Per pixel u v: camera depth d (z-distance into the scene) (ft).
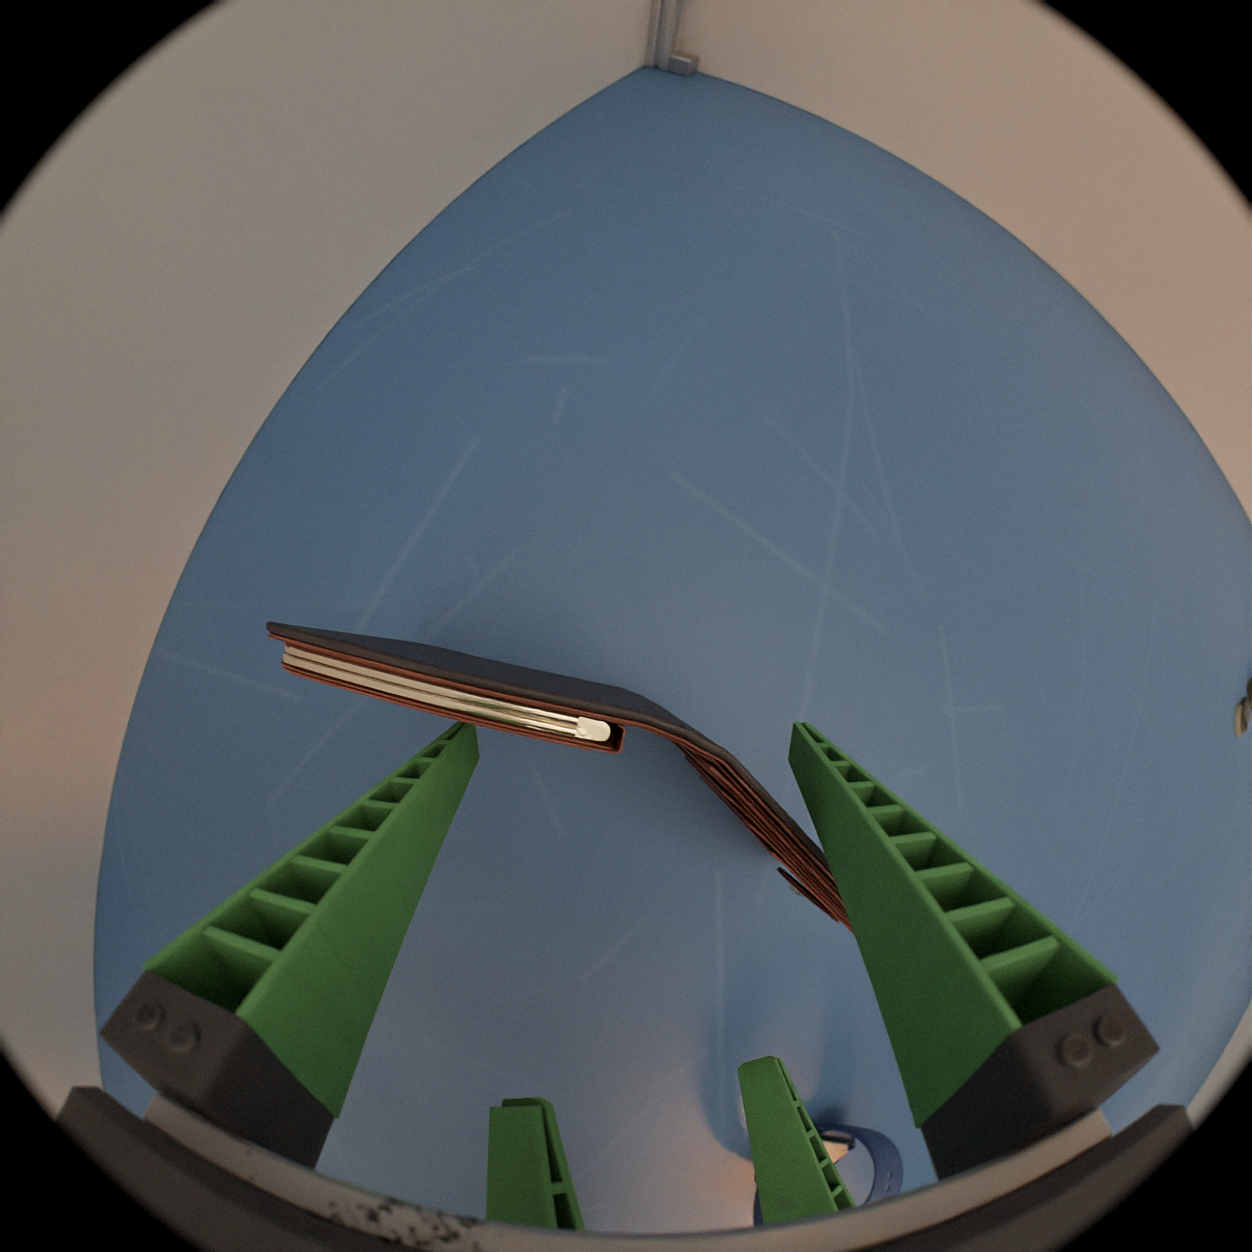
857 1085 0.639
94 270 0.240
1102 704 0.732
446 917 0.632
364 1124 0.573
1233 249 0.331
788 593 0.701
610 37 0.633
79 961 0.491
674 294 0.734
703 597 0.693
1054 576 0.743
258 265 0.467
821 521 0.714
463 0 0.331
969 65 0.458
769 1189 0.237
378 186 0.552
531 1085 0.610
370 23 0.274
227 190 0.334
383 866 0.235
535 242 0.729
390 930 0.232
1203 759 0.754
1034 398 0.778
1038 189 0.660
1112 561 0.761
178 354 0.434
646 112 0.787
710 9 0.601
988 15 0.295
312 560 0.661
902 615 0.711
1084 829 0.708
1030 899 0.689
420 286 0.709
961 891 0.203
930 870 0.204
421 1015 0.612
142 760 0.609
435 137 0.562
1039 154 0.568
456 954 0.627
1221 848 0.746
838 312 0.754
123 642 0.553
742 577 0.699
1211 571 0.805
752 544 0.704
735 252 0.752
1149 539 0.781
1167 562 0.783
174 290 0.367
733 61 0.752
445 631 0.666
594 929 0.644
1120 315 0.793
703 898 0.658
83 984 0.493
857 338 0.752
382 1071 0.593
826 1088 0.636
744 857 0.666
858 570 0.712
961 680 0.710
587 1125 0.607
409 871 0.266
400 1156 0.569
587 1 0.486
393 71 0.381
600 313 0.722
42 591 0.364
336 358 0.689
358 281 0.673
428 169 0.612
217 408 0.557
